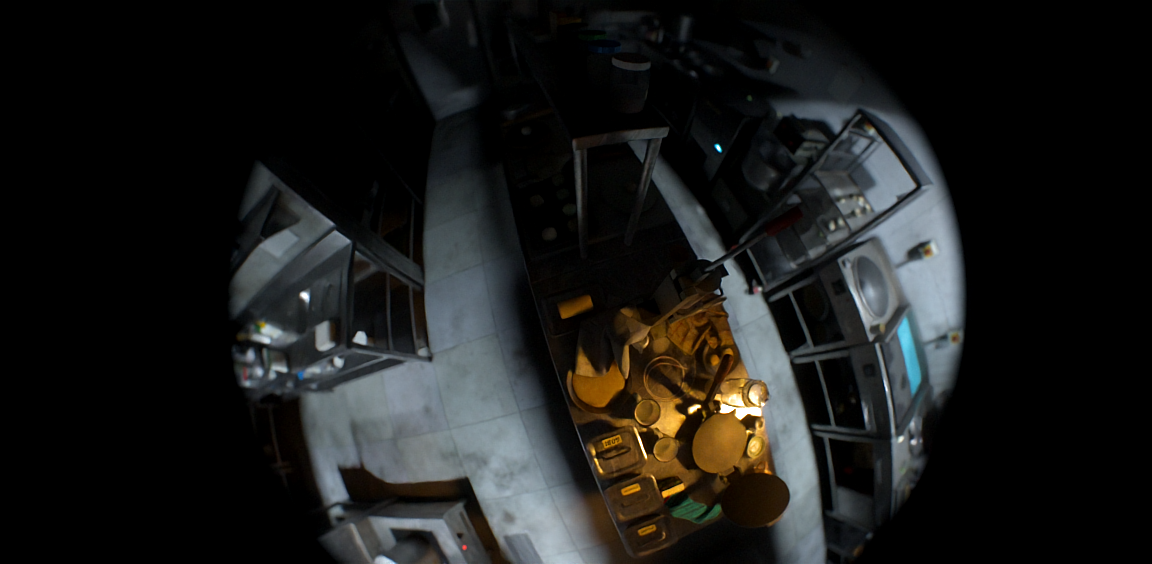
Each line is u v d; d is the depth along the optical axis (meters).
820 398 1.584
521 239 0.998
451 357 1.654
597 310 0.913
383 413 1.474
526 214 1.000
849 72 0.684
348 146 2.005
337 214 0.876
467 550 0.944
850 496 0.956
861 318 0.963
